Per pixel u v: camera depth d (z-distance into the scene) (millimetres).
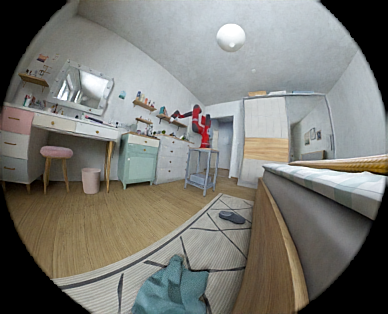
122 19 539
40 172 309
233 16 572
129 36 874
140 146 1126
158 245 380
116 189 924
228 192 1393
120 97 1157
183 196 1120
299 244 78
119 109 1179
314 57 554
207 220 679
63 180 594
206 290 155
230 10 497
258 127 1772
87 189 626
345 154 649
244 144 1850
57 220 199
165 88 1851
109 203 633
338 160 115
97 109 899
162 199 961
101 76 832
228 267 264
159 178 1391
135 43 1040
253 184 1668
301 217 112
